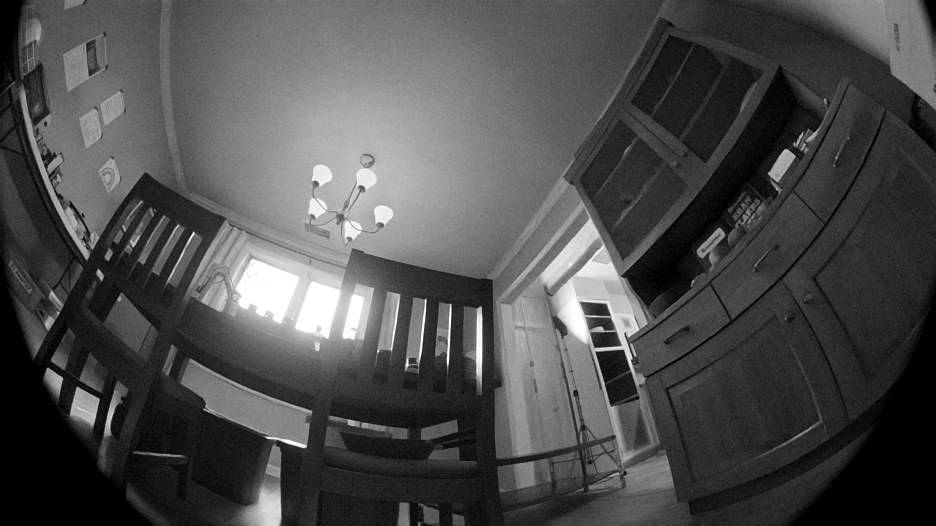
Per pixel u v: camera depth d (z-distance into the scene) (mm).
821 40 530
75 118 583
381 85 1975
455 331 649
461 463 413
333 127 2132
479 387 560
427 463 394
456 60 1908
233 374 905
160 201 522
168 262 452
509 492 993
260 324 673
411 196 2550
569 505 807
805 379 219
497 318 2812
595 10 1719
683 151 1011
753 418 296
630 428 1759
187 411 320
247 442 531
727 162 836
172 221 523
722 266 651
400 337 588
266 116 2022
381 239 2854
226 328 591
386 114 2103
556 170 2464
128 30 931
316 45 1761
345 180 2422
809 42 604
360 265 674
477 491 339
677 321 731
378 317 604
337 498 516
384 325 2480
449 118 2151
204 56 1640
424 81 1980
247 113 1986
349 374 695
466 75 1972
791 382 255
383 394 471
